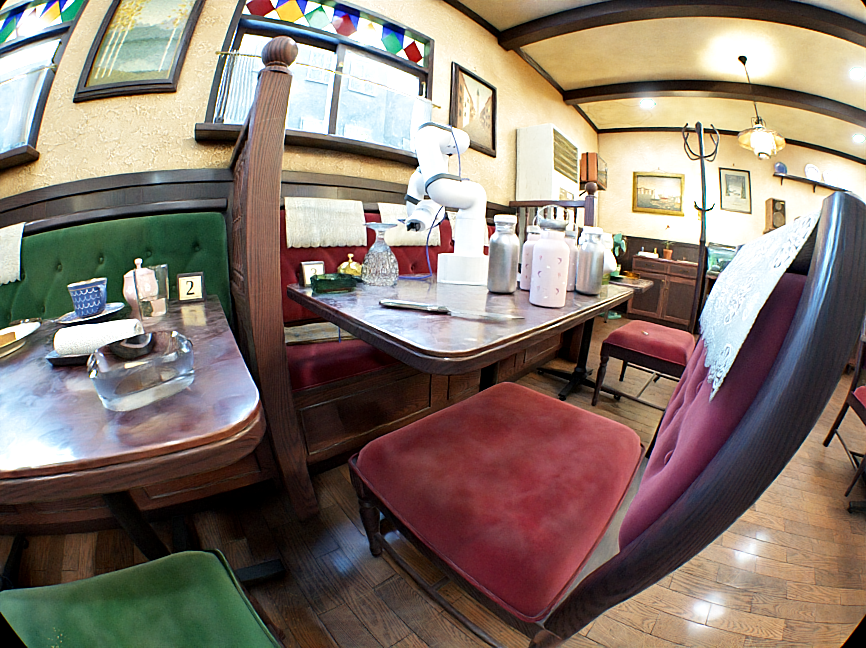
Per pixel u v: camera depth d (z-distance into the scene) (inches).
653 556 5.02
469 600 18.31
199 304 18.00
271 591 16.45
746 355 5.09
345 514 28.12
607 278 37.80
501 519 12.88
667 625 10.37
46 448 2.31
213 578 7.39
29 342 6.18
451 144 30.56
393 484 16.54
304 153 44.01
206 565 7.90
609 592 5.89
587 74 82.37
